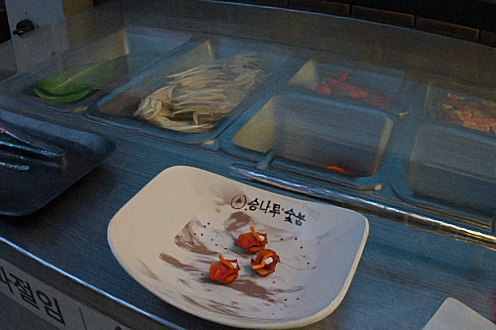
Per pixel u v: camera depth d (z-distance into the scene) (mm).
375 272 316
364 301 294
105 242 365
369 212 328
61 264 346
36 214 400
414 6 640
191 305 275
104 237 371
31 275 371
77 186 433
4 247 375
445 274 304
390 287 301
